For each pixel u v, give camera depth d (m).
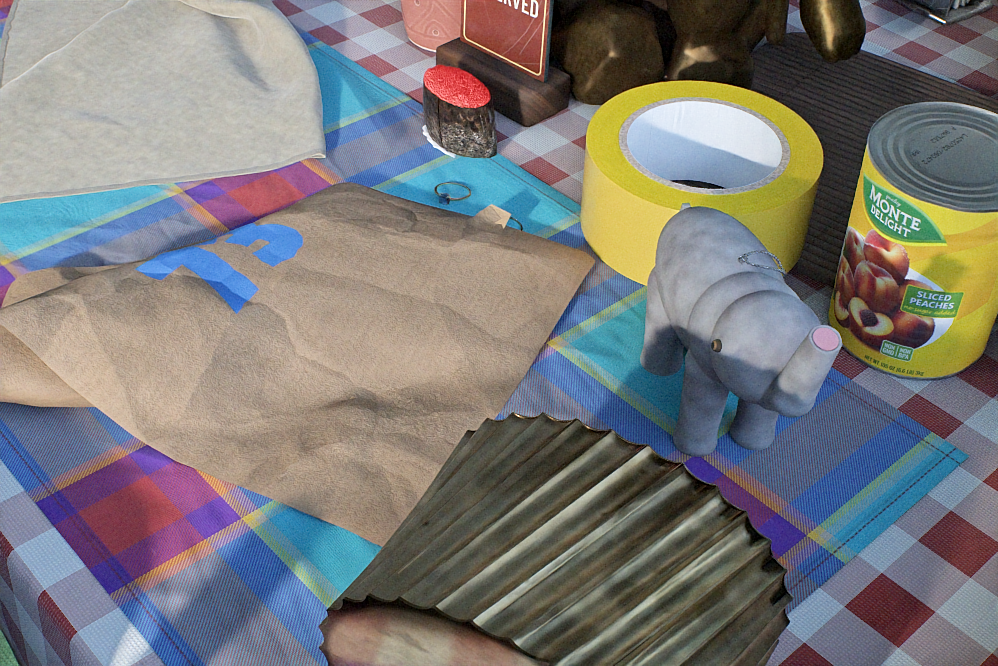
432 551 0.366
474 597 0.347
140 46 0.764
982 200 0.506
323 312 0.558
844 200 0.675
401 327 0.563
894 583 0.482
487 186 0.675
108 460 0.511
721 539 0.375
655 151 0.662
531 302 0.586
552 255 0.613
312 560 0.477
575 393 0.555
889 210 0.522
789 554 0.490
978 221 0.505
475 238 0.617
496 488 0.379
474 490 0.385
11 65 0.749
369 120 0.721
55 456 0.511
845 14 0.718
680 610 0.354
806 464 0.528
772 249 0.600
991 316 0.557
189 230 0.632
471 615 0.341
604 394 0.555
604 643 0.341
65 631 0.450
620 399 0.553
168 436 0.516
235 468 0.509
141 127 0.695
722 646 0.364
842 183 0.688
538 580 0.350
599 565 0.356
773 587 0.386
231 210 0.647
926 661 0.455
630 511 0.370
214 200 0.653
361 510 0.491
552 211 0.660
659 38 0.761
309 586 0.468
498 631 0.338
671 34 0.759
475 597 0.347
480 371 0.557
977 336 0.560
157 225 0.634
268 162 0.679
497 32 0.728
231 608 0.458
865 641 0.461
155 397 0.516
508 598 0.344
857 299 0.564
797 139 0.623
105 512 0.490
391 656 0.370
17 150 0.676
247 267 0.566
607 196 0.602
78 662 0.447
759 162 0.648
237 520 0.490
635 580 0.356
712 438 0.524
